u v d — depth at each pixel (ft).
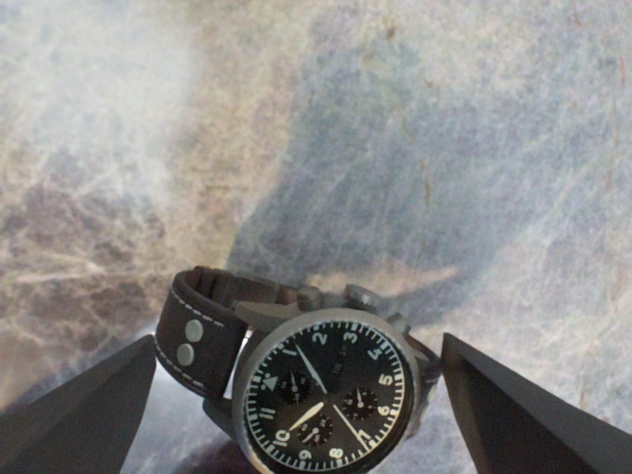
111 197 0.451
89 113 0.435
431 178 0.523
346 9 0.473
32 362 0.458
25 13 0.411
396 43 0.490
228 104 0.462
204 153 0.464
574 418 0.270
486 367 0.335
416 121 0.508
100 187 0.447
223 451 0.517
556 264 0.578
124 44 0.433
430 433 0.575
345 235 0.510
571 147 0.557
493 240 0.553
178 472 0.509
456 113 0.517
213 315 0.328
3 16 0.408
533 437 0.272
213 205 0.474
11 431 0.254
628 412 0.642
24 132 0.426
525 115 0.537
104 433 0.312
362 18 0.478
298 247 0.500
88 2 0.421
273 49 0.463
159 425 0.496
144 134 0.449
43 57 0.420
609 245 0.591
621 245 0.596
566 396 0.613
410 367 0.324
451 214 0.535
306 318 0.305
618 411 0.638
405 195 0.519
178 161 0.459
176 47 0.443
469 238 0.545
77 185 0.442
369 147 0.501
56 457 0.263
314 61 0.474
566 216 0.570
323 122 0.486
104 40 0.429
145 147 0.451
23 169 0.430
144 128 0.448
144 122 0.447
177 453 0.506
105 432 0.313
